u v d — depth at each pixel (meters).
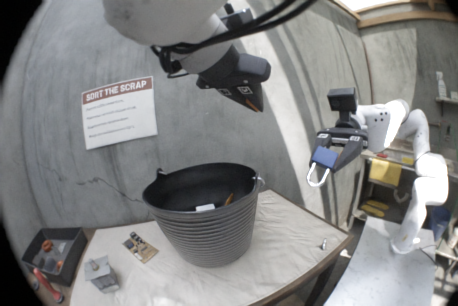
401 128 0.431
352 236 0.383
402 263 0.259
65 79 0.294
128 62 0.440
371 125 0.325
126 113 0.478
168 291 0.258
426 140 0.312
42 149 0.269
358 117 0.317
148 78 0.491
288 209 0.612
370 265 0.338
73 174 0.387
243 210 0.323
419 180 0.293
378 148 0.333
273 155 0.818
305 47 0.808
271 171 0.830
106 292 0.177
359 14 1.035
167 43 0.065
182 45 0.094
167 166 0.592
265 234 0.483
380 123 0.299
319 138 0.316
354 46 1.108
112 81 0.426
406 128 0.404
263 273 0.327
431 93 0.640
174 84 0.549
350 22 1.066
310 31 0.811
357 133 0.268
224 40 0.085
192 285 0.289
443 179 0.207
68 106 0.335
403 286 0.169
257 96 0.241
